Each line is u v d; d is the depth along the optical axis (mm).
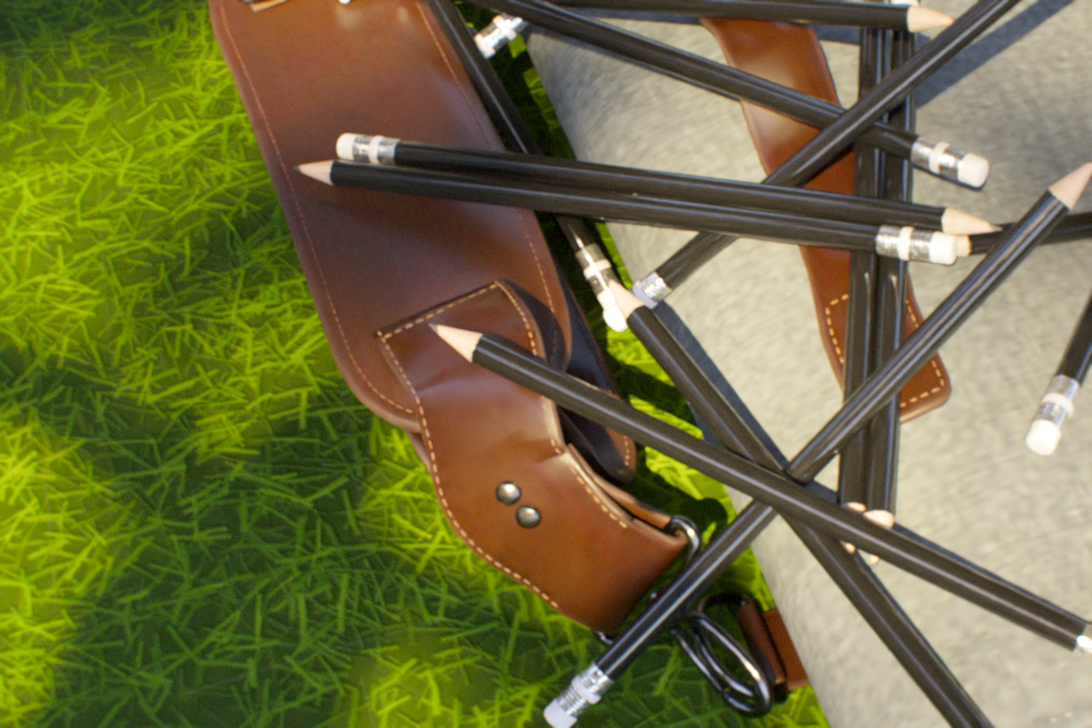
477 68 604
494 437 502
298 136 589
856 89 566
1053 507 475
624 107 583
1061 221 518
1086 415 492
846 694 472
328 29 622
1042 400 495
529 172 551
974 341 507
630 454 542
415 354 522
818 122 532
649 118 577
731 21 561
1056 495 477
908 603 470
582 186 546
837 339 511
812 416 506
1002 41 578
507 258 552
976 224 499
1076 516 473
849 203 512
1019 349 505
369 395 522
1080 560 466
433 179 556
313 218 567
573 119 600
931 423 494
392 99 599
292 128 592
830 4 538
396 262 552
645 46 558
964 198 539
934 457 489
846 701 471
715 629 496
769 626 520
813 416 506
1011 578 466
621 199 534
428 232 560
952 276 520
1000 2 502
